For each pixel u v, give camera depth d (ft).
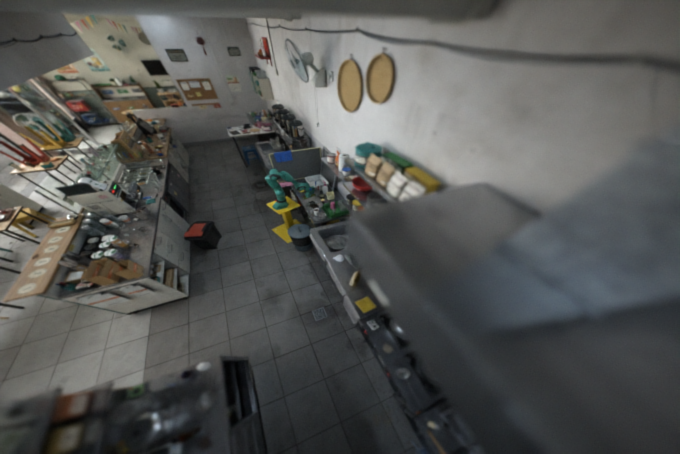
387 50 4.472
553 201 2.899
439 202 3.229
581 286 2.021
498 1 2.618
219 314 8.495
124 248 7.493
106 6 1.714
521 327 1.907
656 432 1.425
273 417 6.317
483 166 3.584
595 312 1.984
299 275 9.867
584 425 1.443
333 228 9.051
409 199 3.270
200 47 14.755
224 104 18.055
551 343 1.815
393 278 2.516
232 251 10.819
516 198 3.309
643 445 1.379
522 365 1.693
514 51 2.664
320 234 9.054
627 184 1.529
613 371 1.674
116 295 6.874
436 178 4.619
